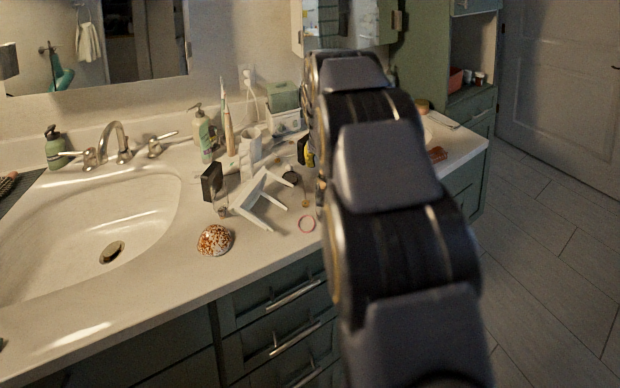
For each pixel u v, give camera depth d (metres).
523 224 1.076
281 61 0.978
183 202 0.533
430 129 0.819
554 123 1.416
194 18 0.834
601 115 1.191
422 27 0.998
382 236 0.082
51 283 0.446
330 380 0.524
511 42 1.693
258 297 0.423
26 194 0.523
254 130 0.734
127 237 0.565
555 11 1.412
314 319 0.478
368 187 0.095
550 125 1.438
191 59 0.797
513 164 1.492
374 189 0.094
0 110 0.602
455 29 1.247
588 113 1.248
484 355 0.064
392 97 0.134
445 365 0.062
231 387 0.398
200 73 0.849
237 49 0.903
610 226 0.994
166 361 0.345
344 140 0.112
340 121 0.121
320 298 0.490
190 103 0.836
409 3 1.066
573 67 1.321
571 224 1.036
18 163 0.607
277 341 0.423
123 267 0.381
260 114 0.929
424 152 0.107
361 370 0.064
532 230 1.039
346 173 0.101
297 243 0.436
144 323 0.310
